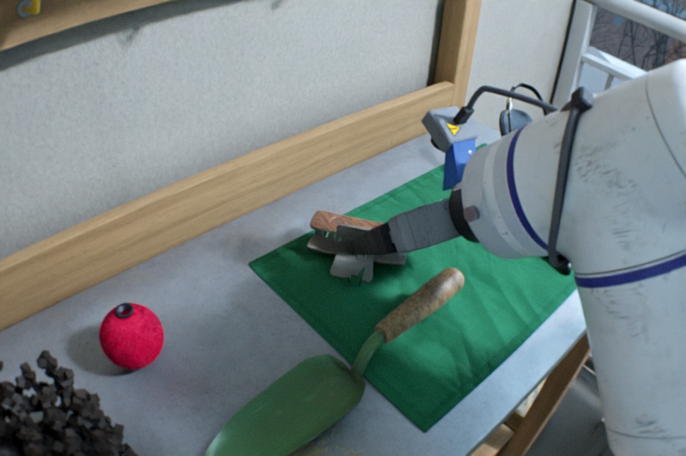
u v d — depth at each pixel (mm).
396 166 735
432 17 758
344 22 650
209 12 517
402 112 749
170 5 483
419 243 422
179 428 411
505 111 705
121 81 490
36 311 494
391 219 428
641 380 278
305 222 631
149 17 474
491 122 1047
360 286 545
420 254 594
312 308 525
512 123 694
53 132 465
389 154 760
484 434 419
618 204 279
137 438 399
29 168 464
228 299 529
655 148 248
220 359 470
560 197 301
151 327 437
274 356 477
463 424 426
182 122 567
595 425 1325
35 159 464
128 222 527
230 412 427
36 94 433
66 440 296
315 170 687
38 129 452
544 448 1277
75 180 508
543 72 1102
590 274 304
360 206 659
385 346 490
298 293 540
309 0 595
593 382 1444
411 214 423
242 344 486
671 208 256
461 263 585
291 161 648
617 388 295
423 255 593
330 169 706
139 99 515
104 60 466
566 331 510
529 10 934
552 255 330
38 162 468
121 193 557
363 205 660
